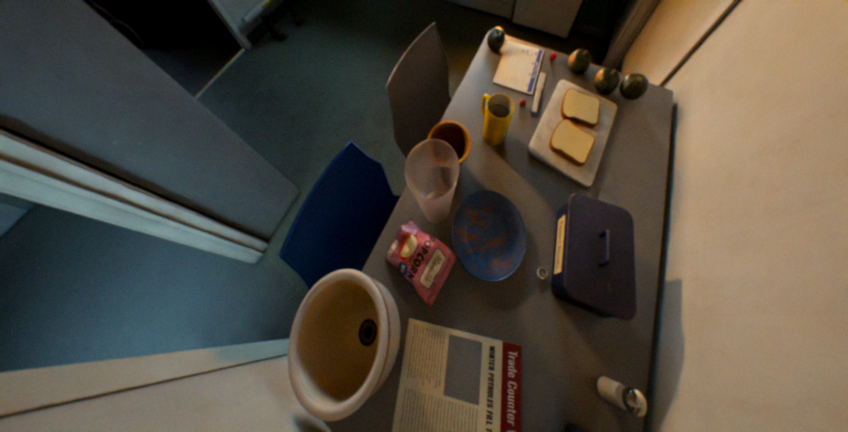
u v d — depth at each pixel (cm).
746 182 37.1
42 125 59.2
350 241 74.7
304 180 157.4
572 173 56.0
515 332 45.5
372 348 45.8
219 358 44.8
